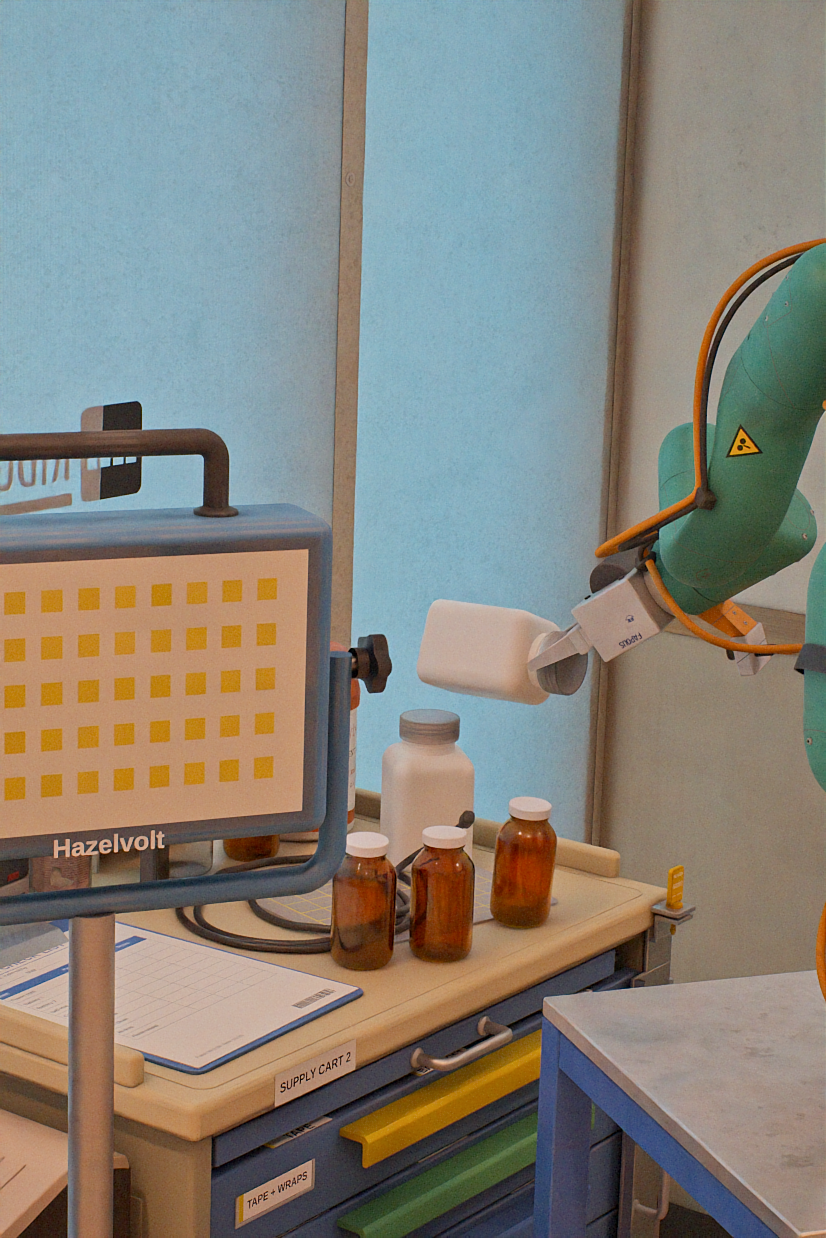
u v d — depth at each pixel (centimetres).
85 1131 138.7
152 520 132.8
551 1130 206.2
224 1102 195.7
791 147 322.6
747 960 344.9
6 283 251.0
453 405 313.4
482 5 305.5
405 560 310.4
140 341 267.6
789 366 198.9
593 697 349.6
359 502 301.3
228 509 134.7
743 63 324.8
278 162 280.4
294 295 286.1
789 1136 181.8
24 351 254.3
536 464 329.8
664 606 226.9
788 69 321.2
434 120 301.5
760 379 201.6
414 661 315.2
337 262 291.1
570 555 339.5
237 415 281.6
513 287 319.7
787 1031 201.1
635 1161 246.4
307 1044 205.7
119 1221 197.5
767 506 207.1
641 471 343.1
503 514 325.7
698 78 328.9
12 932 224.2
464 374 314.2
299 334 287.8
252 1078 199.0
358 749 308.7
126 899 137.1
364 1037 209.1
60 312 257.5
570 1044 202.2
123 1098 197.3
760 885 341.8
